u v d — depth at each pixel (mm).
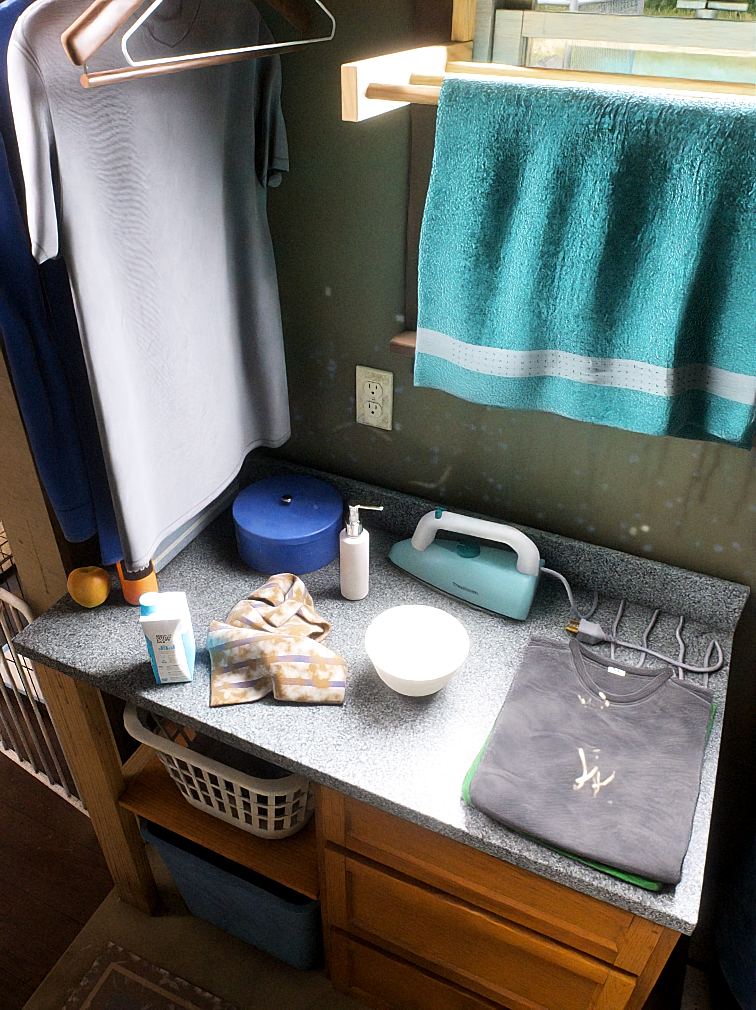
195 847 1731
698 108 646
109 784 1437
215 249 1041
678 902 903
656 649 1237
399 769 1051
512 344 818
